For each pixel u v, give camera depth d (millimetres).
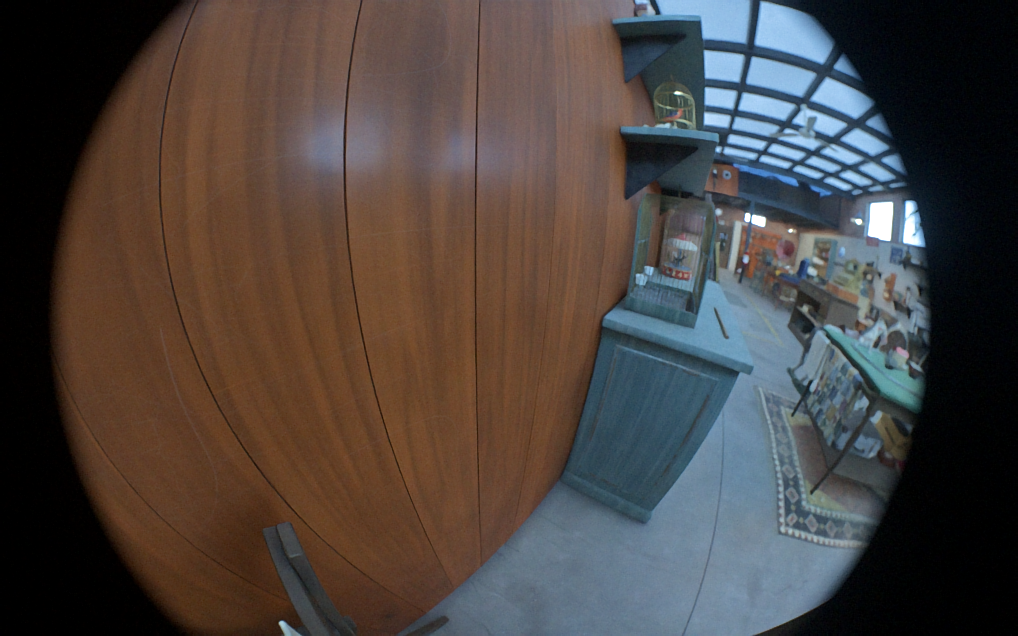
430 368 276
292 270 148
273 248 133
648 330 643
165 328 81
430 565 407
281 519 160
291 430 167
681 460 655
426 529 356
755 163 3625
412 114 175
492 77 216
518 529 839
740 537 548
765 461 852
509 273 336
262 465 147
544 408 575
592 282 595
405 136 179
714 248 2006
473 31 175
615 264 727
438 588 486
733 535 574
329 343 183
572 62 313
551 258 411
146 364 70
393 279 215
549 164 339
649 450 735
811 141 1527
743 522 605
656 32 365
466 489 415
